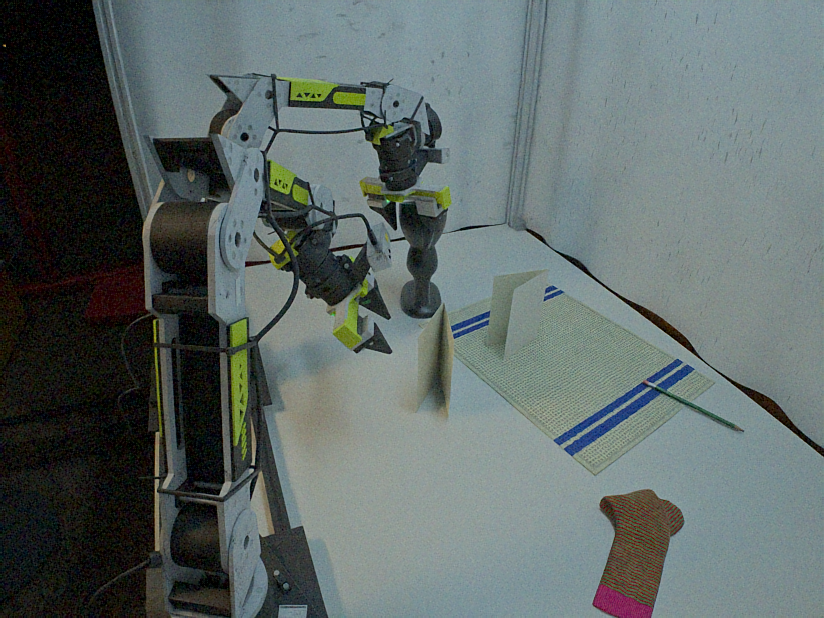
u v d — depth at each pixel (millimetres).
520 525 605
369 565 560
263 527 599
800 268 685
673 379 830
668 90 835
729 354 825
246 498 426
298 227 602
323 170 1136
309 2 936
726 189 791
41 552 1251
